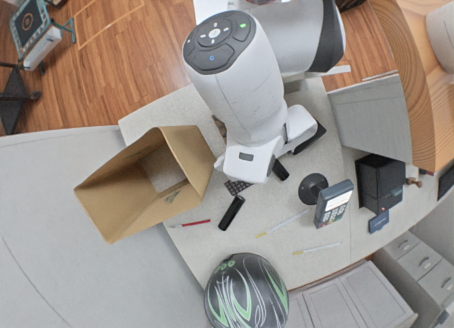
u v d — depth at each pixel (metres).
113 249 0.338
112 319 0.235
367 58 0.993
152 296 0.380
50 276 0.169
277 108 0.177
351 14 0.909
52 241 0.203
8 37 0.965
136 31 1.044
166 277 0.478
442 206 0.805
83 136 0.357
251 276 0.405
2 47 0.995
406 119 0.194
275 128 0.206
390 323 0.637
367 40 0.952
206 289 0.433
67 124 1.232
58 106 1.196
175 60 1.097
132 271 0.362
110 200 0.325
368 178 0.426
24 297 0.108
